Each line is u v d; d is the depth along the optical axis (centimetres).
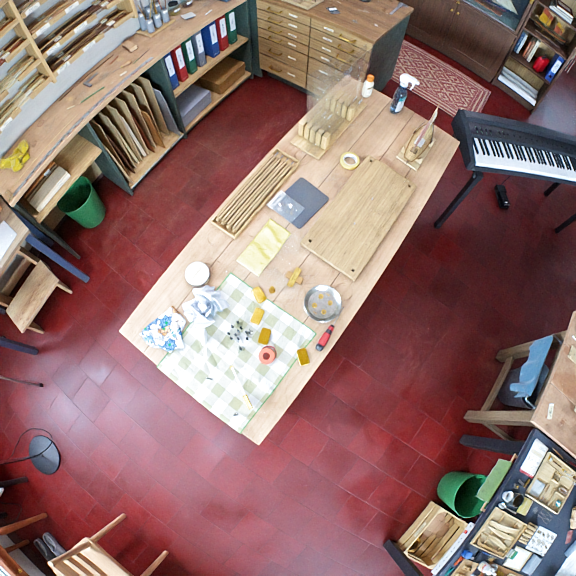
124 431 194.1
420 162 142.8
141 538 175.0
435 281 216.0
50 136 154.5
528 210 230.0
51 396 199.0
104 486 184.1
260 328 127.3
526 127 158.2
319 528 177.6
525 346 171.2
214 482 186.3
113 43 168.5
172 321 128.2
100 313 213.5
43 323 211.9
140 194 235.2
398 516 177.7
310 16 178.2
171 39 171.4
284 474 187.4
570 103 269.1
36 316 213.2
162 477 186.8
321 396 199.3
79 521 176.2
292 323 127.6
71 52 140.3
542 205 231.5
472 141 157.0
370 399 198.1
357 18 175.5
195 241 136.4
